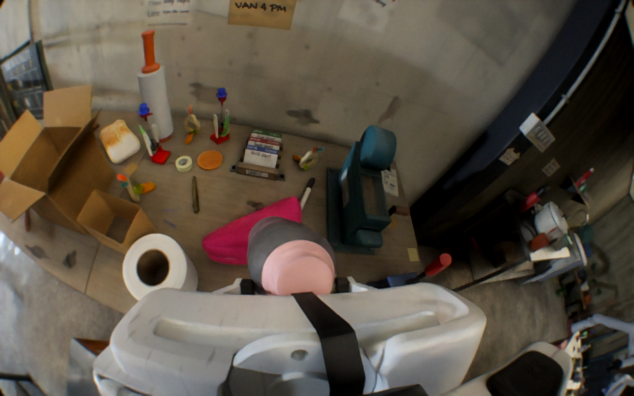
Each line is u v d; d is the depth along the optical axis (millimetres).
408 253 671
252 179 649
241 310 100
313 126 812
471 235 1555
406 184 1108
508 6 325
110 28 321
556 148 789
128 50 427
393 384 60
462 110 713
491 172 794
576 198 1185
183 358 55
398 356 60
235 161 668
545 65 422
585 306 1597
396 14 452
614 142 577
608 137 574
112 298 307
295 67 609
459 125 776
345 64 603
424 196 1172
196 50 512
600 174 905
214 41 500
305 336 66
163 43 457
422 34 494
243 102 706
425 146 886
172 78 576
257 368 60
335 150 854
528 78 520
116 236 392
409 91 673
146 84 410
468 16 407
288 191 667
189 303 96
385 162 542
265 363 60
